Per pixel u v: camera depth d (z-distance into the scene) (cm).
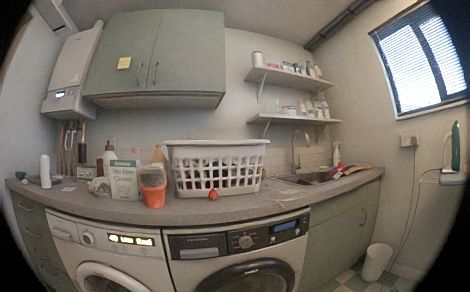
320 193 56.9
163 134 102.8
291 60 140.9
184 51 80.7
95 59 65.4
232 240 46.9
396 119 68.0
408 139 57.0
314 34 126.6
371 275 46.8
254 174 69.2
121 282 29.7
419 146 49.2
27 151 40.0
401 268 32.2
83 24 74.2
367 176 68.5
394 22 49.8
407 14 34.0
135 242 38.2
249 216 48.2
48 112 53.4
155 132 101.5
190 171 62.0
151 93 76.9
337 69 123.3
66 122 80.5
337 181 70.4
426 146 43.3
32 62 34.4
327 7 86.4
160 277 38.1
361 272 58.5
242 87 122.3
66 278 21.7
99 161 66.6
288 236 52.3
